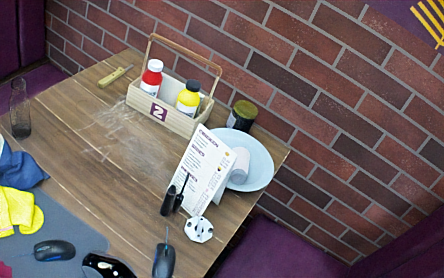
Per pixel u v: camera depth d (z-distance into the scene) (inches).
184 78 47.39
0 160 27.41
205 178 30.55
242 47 41.25
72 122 35.56
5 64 50.56
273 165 38.93
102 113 38.03
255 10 38.28
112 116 38.23
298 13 36.16
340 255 48.94
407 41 31.83
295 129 43.02
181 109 37.99
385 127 37.23
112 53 51.63
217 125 42.95
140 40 47.92
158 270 26.62
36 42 55.11
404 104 34.95
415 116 34.87
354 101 37.73
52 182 29.60
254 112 41.22
